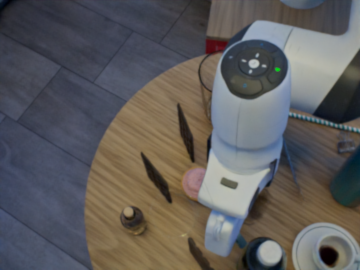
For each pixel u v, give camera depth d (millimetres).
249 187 517
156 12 1927
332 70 477
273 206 792
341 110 486
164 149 849
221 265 754
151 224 790
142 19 1915
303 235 757
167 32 1880
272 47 444
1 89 1805
